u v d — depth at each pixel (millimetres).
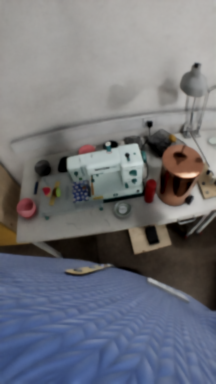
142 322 75
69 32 692
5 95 913
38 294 77
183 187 841
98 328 57
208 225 1641
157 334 65
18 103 985
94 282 143
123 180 969
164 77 968
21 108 1021
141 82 995
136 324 70
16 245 1763
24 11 607
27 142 1222
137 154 895
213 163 1137
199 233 1572
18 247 1750
